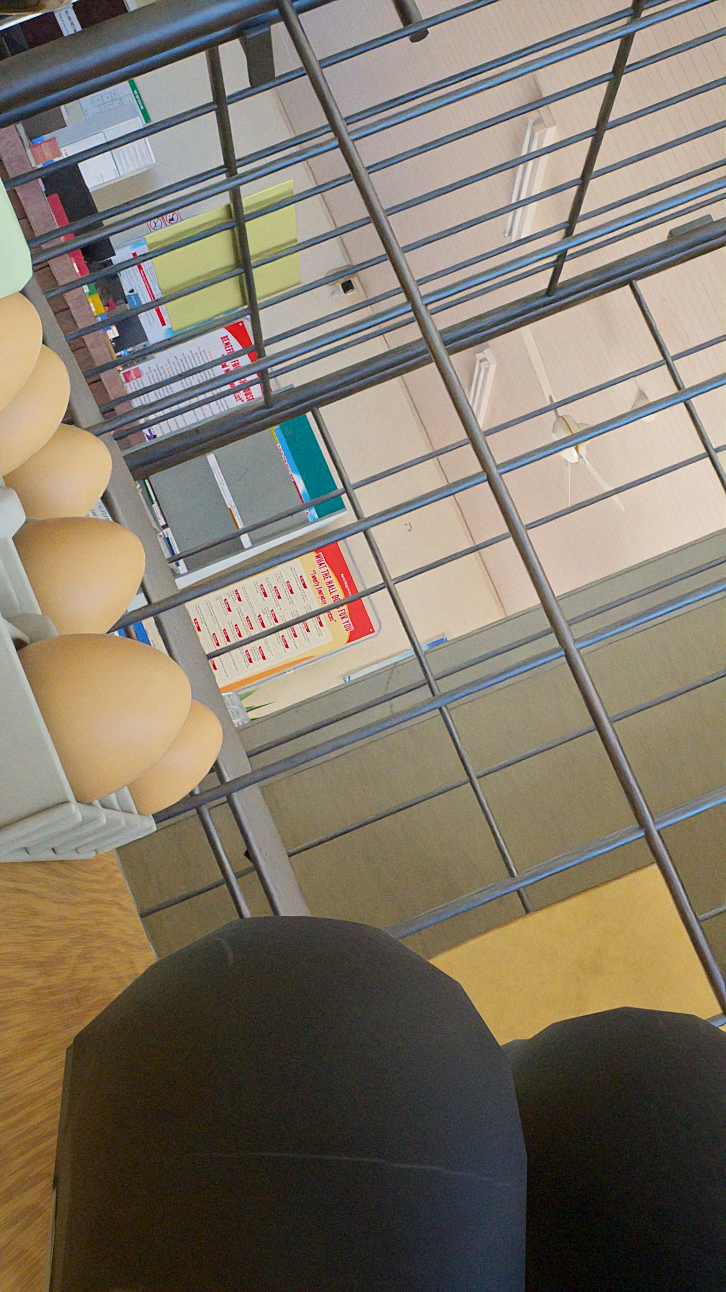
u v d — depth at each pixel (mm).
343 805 2001
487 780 2006
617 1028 62
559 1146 59
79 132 13309
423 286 11320
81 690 420
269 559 819
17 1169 331
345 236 13634
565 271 7869
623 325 7331
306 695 13320
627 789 803
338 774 2007
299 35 860
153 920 1980
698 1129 58
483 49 7715
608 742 806
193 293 1227
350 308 1360
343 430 13646
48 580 517
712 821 1999
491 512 12239
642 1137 58
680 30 5459
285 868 1204
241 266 1195
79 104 14064
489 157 8367
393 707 2013
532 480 10430
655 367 1538
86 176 13421
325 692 2015
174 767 565
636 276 1547
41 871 502
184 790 574
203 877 1988
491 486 825
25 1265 309
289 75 963
